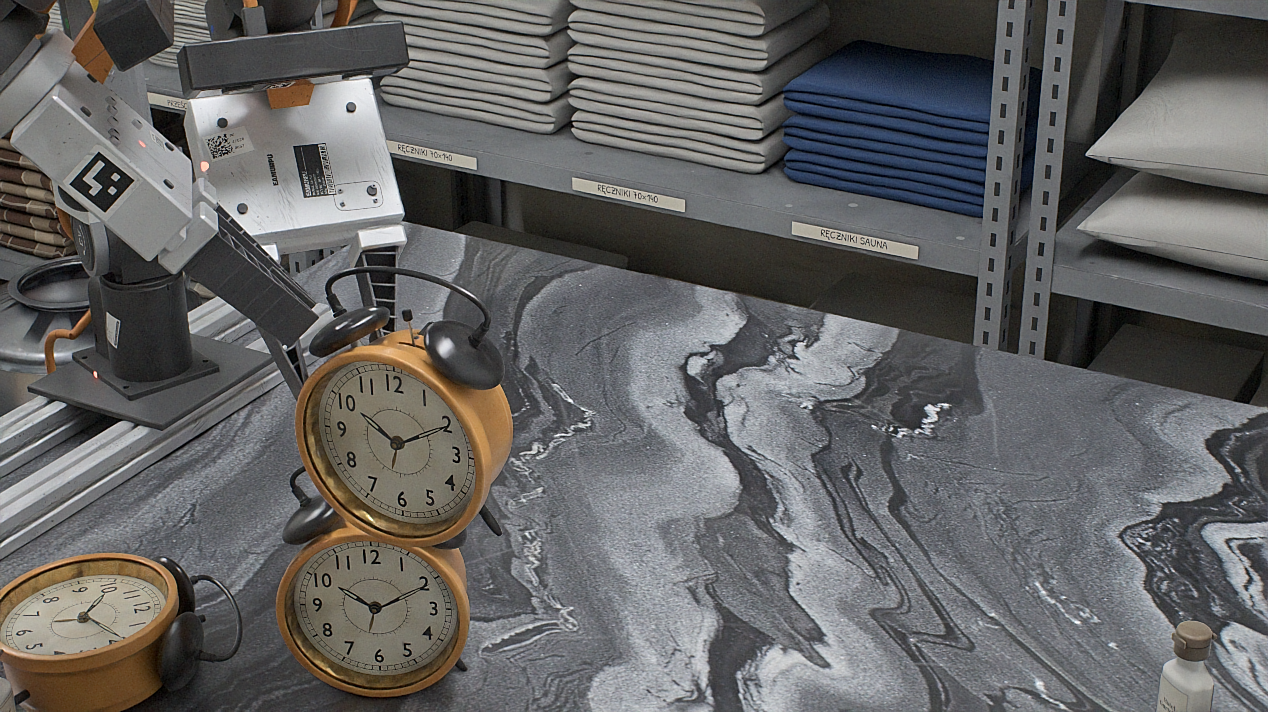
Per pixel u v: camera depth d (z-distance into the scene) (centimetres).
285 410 162.3
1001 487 150.2
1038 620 134.2
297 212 115.0
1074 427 158.6
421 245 192.9
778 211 298.6
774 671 129.2
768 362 169.5
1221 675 128.4
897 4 332.3
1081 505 147.7
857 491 149.8
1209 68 276.2
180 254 102.8
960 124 290.7
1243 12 252.8
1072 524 145.3
